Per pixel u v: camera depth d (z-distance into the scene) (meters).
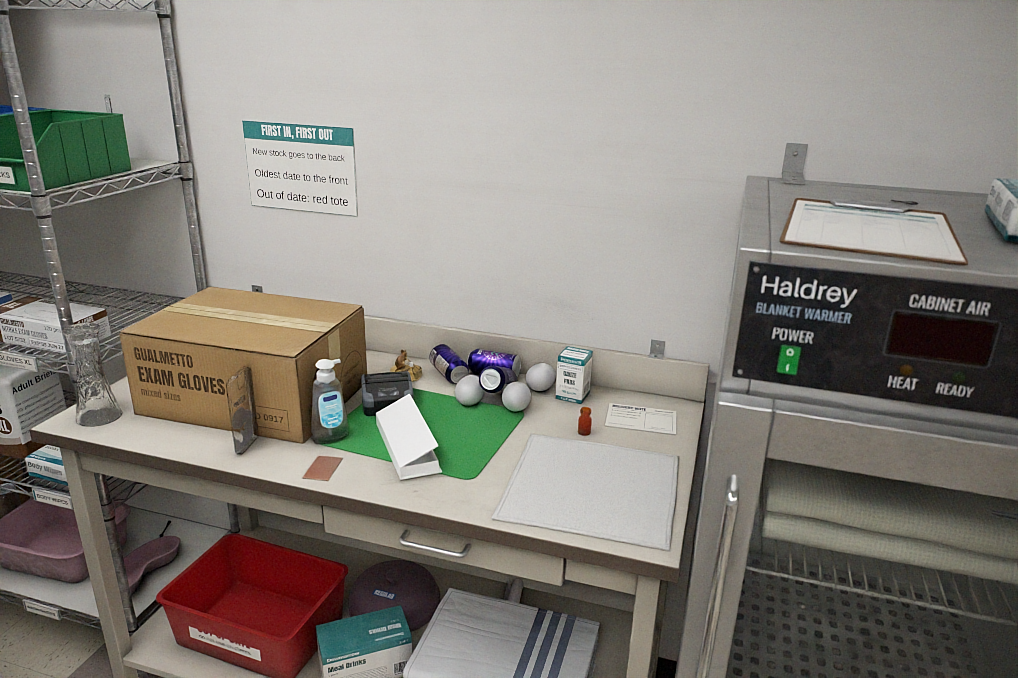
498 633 1.724
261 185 1.893
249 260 1.990
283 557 1.953
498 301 1.816
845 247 1.002
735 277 1.020
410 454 1.405
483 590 2.041
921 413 1.011
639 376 1.745
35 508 2.285
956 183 1.437
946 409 0.999
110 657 1.800
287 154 1.839
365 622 1.745
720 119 1.520
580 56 1.556
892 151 1.449
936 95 1.394
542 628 1.743
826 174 1.499
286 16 1.715
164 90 1.880
